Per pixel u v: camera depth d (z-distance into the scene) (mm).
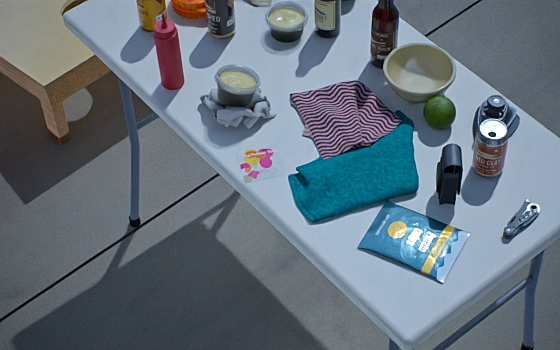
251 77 2598
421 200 2466
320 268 2389
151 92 2686
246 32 2805
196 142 2592
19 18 3609
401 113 2619
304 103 2639
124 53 2769
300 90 2679
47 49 3463
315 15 2752
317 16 2744
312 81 2696
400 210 2435
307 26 2814
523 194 2470
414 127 2598
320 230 2422
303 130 2593
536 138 2569
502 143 2418
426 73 2679
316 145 2564
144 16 2764
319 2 2705
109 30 2821
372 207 2457
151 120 3147
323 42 2777
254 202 2491
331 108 2617
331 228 2425
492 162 2454
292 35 2760
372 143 2543
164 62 2623
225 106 2626
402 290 2322
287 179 2511
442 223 2414
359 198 2448
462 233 2399
